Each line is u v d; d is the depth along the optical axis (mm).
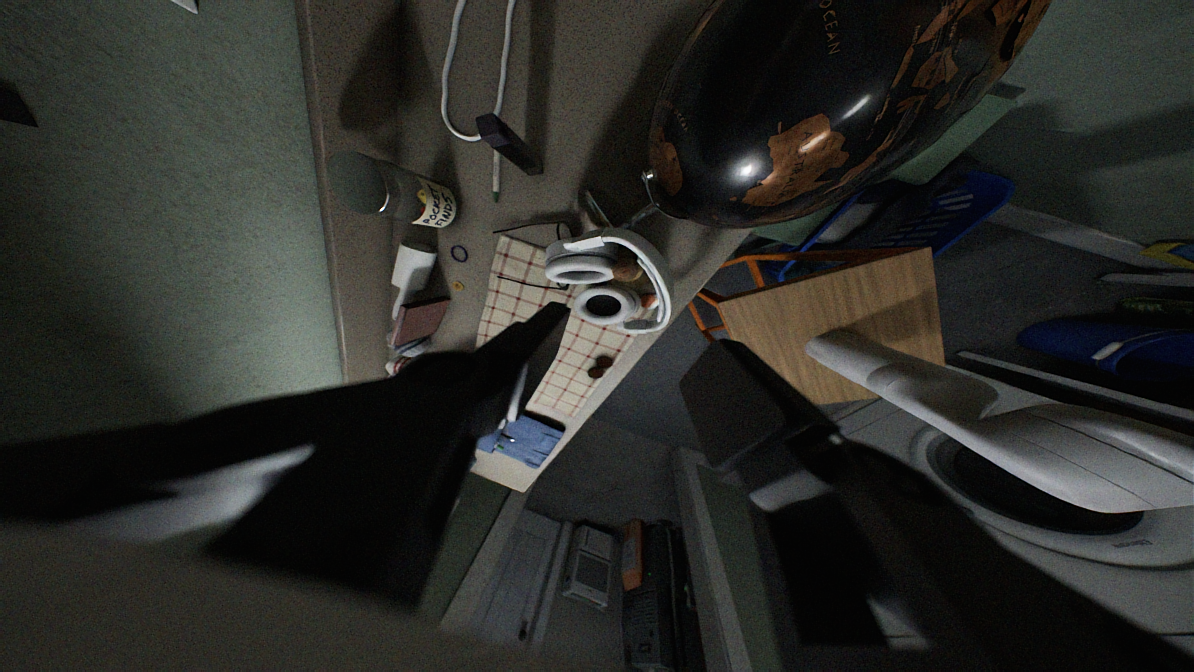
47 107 160
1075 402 1060
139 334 245
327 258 351
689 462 1593
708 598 969
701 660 1584
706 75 129
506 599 2064
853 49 100
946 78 103
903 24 94
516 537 2485
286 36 222
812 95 112
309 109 256
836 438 1258
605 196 255
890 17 94
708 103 134
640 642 1721
